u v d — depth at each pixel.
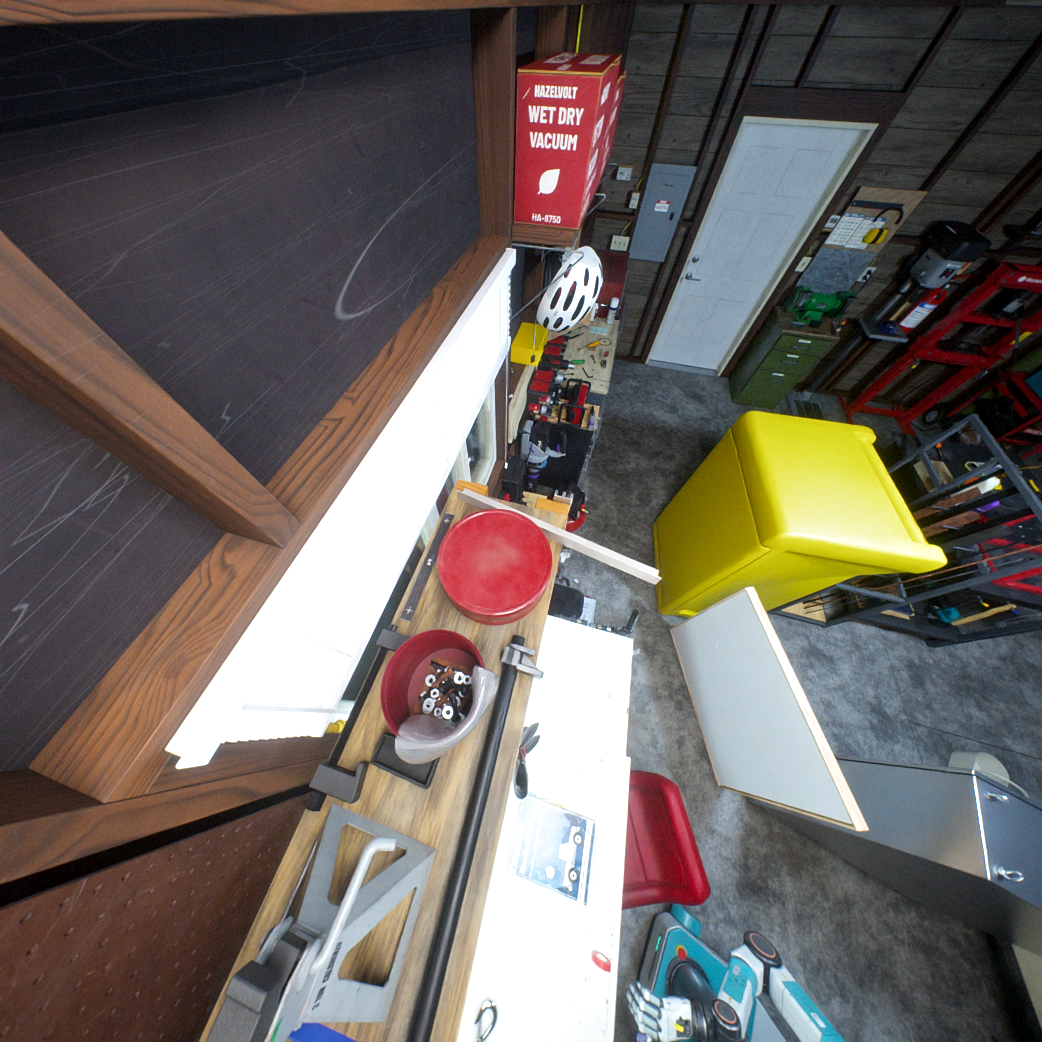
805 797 1.402
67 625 0.298
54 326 0.195
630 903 1.410
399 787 0.562
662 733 2.108
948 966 1.604
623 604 2.557
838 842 1.551
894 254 2.927
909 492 3.156
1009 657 2.364
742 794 1.769
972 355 2.957
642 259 3.378
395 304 0.657
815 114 2.410
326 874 0.433
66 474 0.275
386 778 0.568
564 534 0.826
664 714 2.164
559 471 2.907
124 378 0.230
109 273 0.272
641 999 0.899
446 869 0.508
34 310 0.187
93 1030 0.312
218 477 0.309
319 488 0.462
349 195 0.487
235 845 0.440
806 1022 0.903
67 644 0.301
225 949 0.470
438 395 0.707
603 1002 0.998
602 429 3.598
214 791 0.392
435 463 0.785
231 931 0.473
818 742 1.339
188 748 0.316
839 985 1.571
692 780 1.981
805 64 2.301
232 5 0.239
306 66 0.385
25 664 0.278
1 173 0.215
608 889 1.124
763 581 1.825
